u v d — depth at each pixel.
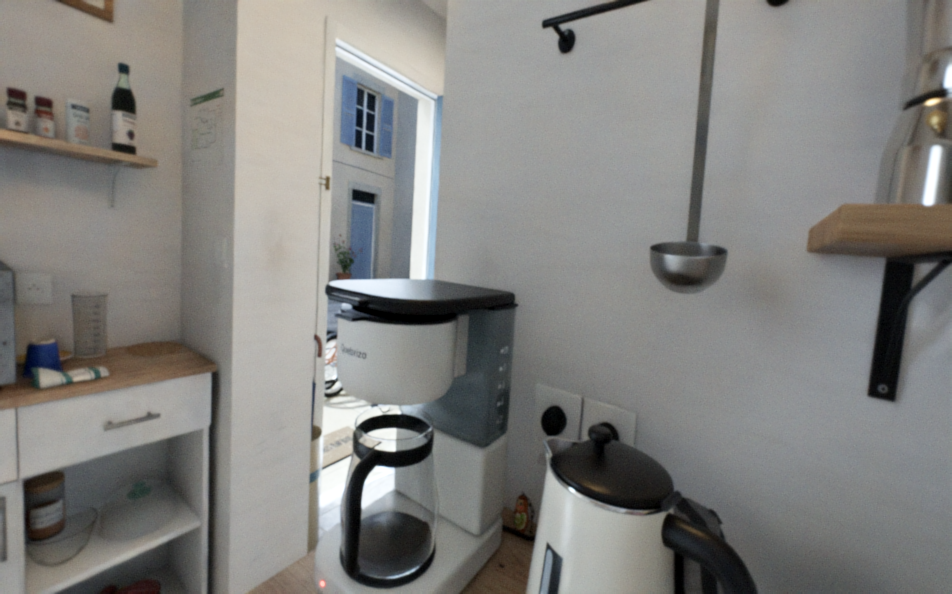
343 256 11.364
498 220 0.737
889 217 0.297
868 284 0.450
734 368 0.527
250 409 1.462
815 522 0.483
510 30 0.712
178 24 1.567
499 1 0.724
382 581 0.487
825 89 0.468
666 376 0.576
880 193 0.358
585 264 0.642
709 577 0.430
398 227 12.971
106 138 1.426
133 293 1.529
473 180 0.768
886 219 0.298
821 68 0.469
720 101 0.529
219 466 1.479
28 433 1.059
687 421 0.562
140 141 1.505
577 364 0.654
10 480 1.040
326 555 0.523
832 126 0.465
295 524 1.662
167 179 1.584
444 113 0.806
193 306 1.585
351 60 2.472
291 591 0.524
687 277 0.460
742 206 0.518
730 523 0.534
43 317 1.338
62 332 1.379
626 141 0.600
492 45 0.735
